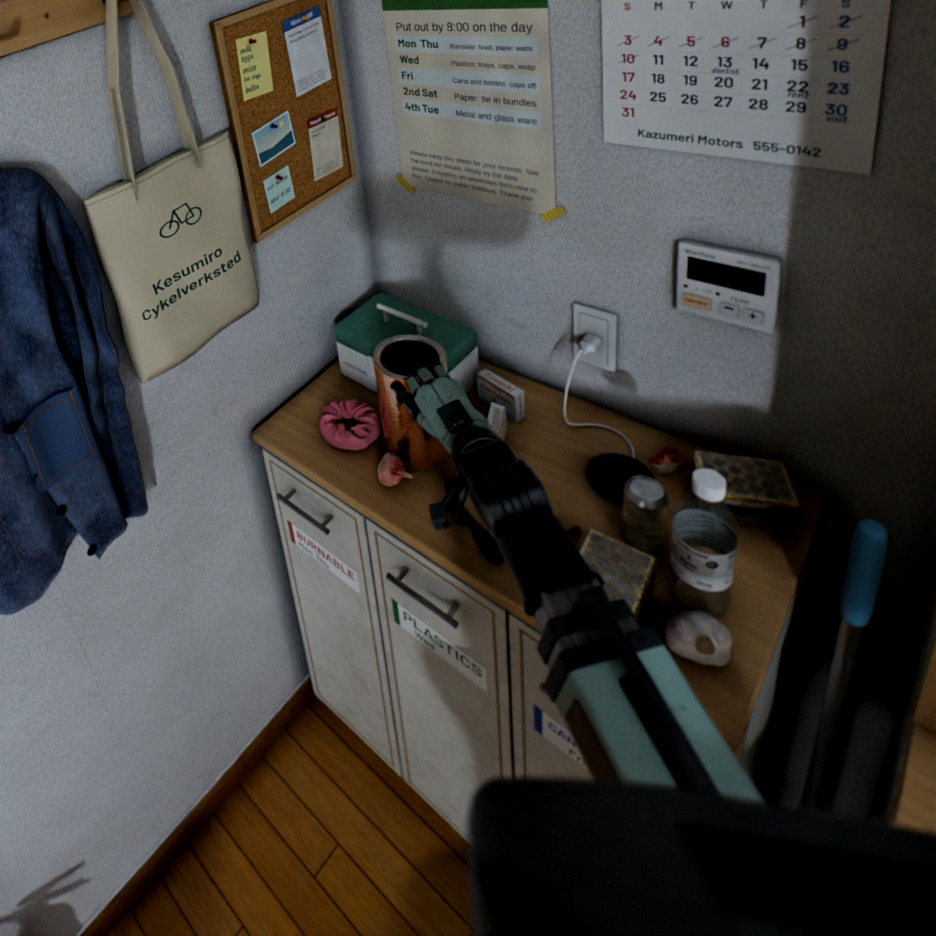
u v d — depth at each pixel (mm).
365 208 1447
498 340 1293
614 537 929
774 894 177
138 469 1045
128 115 1045
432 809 1305
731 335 952
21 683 1048
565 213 1093
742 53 825
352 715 1391
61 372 951
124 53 1027
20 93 932
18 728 1055
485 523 718
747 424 975
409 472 1118
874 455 856
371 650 1227
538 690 900
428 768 1218
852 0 725
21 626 1035
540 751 942
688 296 964
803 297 864
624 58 938
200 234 1073
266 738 1463
